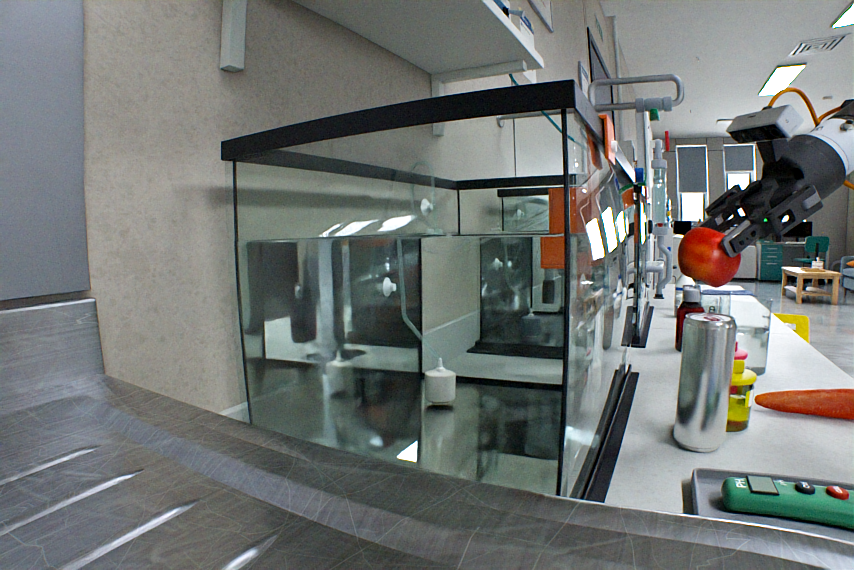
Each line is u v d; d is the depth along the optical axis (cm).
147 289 37.8
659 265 146.5
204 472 19.9
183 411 25.5
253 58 46.7
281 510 17.3
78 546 13.9
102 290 34.0
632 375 72.8
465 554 14.2
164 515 15.9
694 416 45.7
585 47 235.8
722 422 45.1
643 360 82.8
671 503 37.2
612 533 14.2
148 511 16.4
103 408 25.8
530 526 15.1
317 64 55.9
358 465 19.7
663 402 61.6
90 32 31.3
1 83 26.2
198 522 16.0
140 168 36.5
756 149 839.4
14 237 27.3
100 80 32.5
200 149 42.0
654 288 182.2
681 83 92.7
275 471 19.3
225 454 20.7
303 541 15.3
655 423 54.9
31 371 27.6
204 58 41.2
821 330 400.5
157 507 16.7
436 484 18.0
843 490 31.4
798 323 184.6
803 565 11.6
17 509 15.8
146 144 36.8
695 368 45.5
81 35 30.2
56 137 29.3
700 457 44.9
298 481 18.5
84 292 32.6
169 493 17.9
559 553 13.5
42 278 29.1
